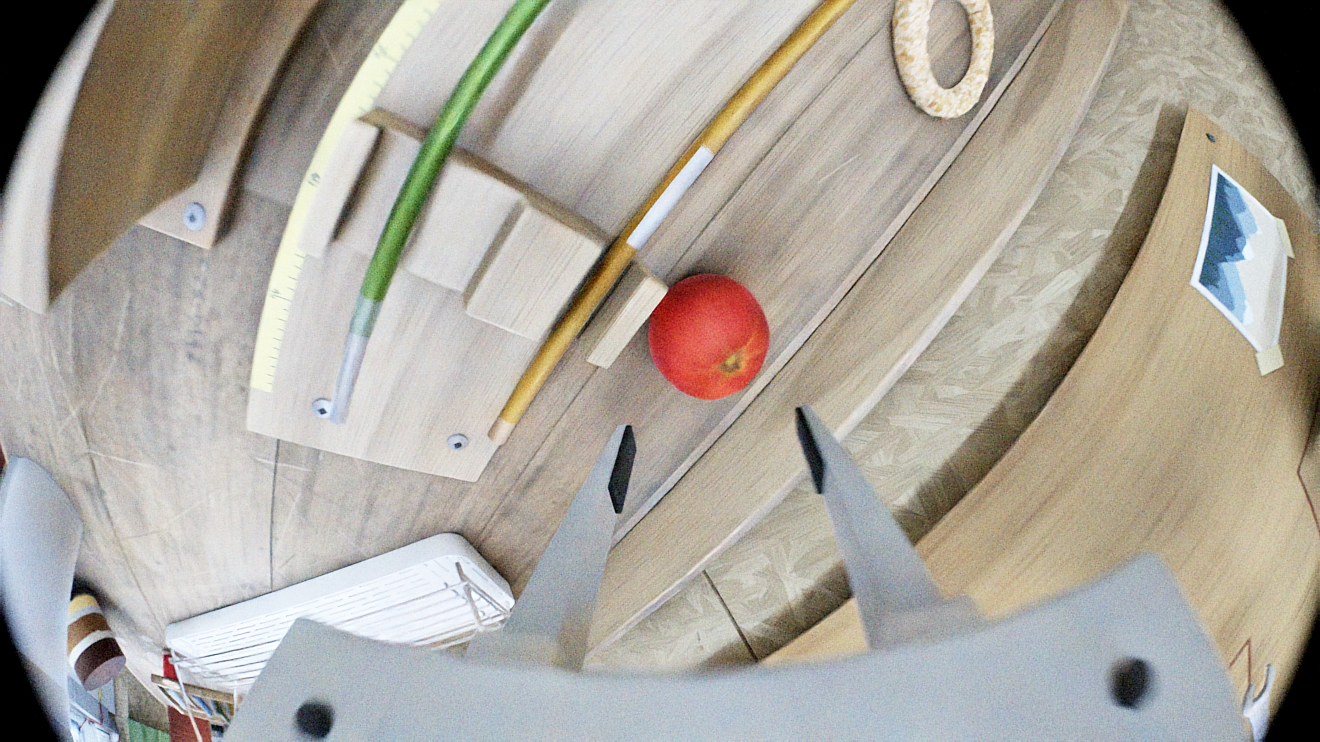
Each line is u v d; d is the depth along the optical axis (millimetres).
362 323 109
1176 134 104
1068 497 163
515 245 119
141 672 179
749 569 316
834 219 244
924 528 237
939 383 252
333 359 154
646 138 156
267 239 116
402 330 163
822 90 180
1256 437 61
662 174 170
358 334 110
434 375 185
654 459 328
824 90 180
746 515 309
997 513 192
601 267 147
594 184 161
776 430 310
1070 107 172
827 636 241
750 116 177
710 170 190
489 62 86
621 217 176
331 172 78
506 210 123
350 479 211
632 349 246
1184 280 114
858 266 284
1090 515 150
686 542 339
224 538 181
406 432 197
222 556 187
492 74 89
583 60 124
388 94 102
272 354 135
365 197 98
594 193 164
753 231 226
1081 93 162
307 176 104
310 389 155
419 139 97
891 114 203
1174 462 114
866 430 282
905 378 270
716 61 142
